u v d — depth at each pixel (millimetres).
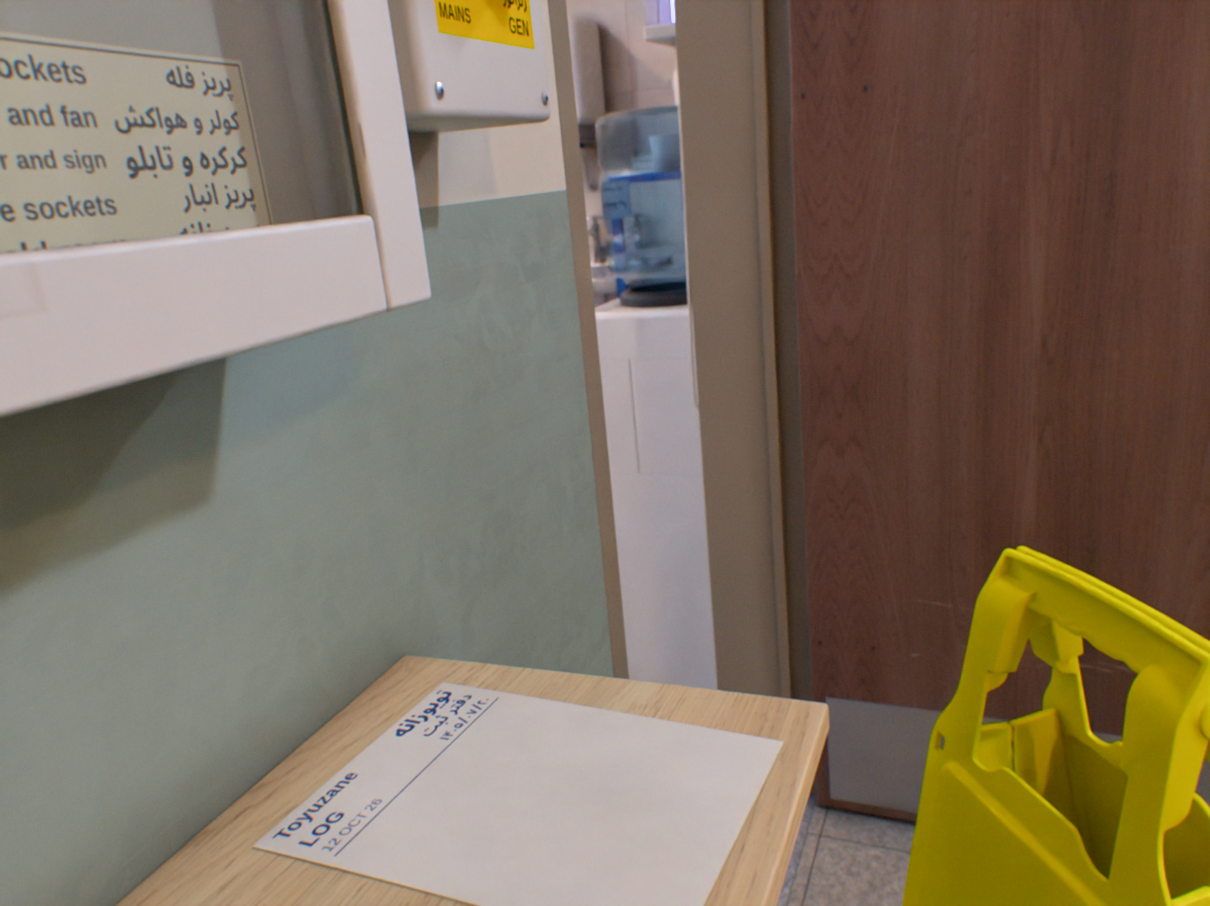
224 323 331
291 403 530
